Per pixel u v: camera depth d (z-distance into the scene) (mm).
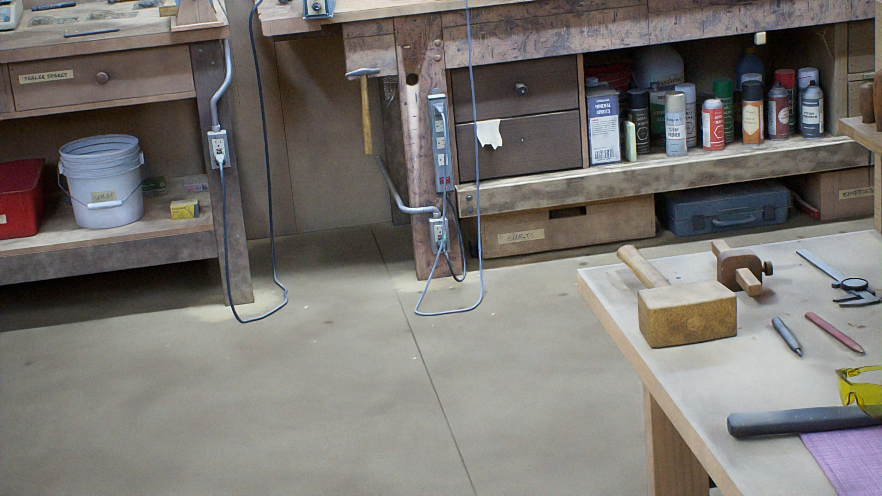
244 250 4860
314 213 5507
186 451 3969
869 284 2303
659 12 4841
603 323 2326
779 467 1804
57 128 5279
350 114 5419
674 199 5161
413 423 4012
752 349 2120
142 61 4637
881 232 2398
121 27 4712
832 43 5020
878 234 2497
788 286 2322
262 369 4419
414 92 4792
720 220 5154
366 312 4762
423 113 4816
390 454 3859
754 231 5152
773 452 1839
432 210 4887
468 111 4880
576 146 4969
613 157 5007
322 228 5528
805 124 5095
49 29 4777
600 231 5105
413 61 4762
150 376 4439
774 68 5567
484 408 4059
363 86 4744
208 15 4601
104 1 5170
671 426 2447
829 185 5159
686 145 5045
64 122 5277
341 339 4577
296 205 5488
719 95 5102
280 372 4388
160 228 4819
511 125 4915
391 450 3878
